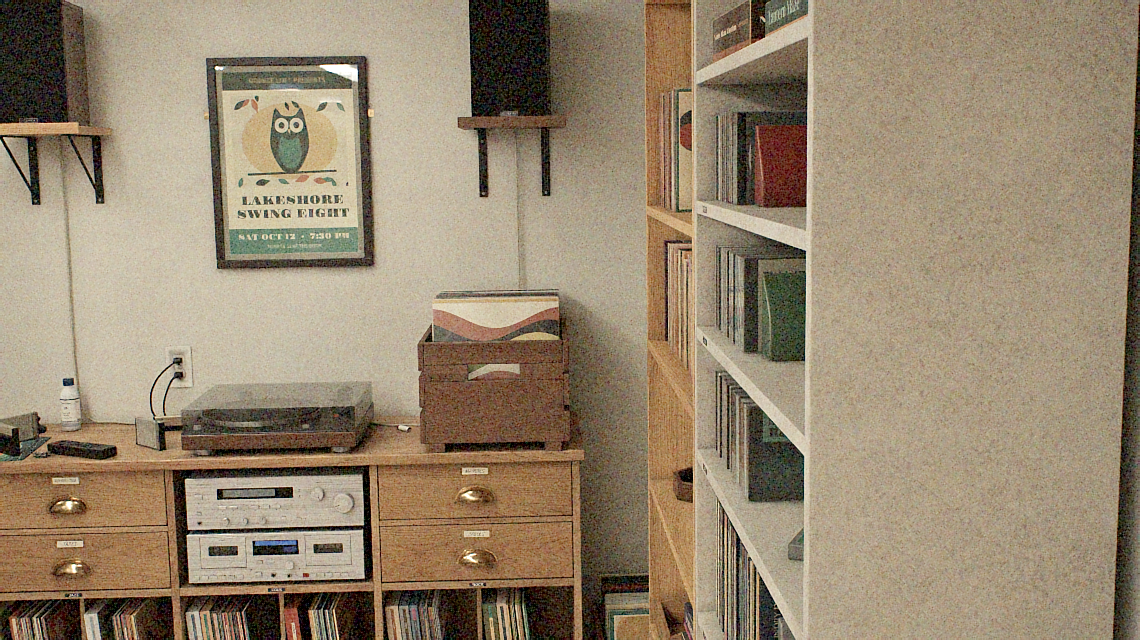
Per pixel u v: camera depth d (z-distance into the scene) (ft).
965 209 3.674
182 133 11.105
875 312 3.704
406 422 11.199
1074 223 3.690
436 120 11.166
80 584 10.124
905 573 3.812
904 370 3.730
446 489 10.126
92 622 10.281
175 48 11.008
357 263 11.241
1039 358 3.739
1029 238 3.692
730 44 5.565
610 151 11.254
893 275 3.692
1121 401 3.765
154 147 11.112
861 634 3.832
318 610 10.335
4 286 11.225
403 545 10.174
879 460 3.763
